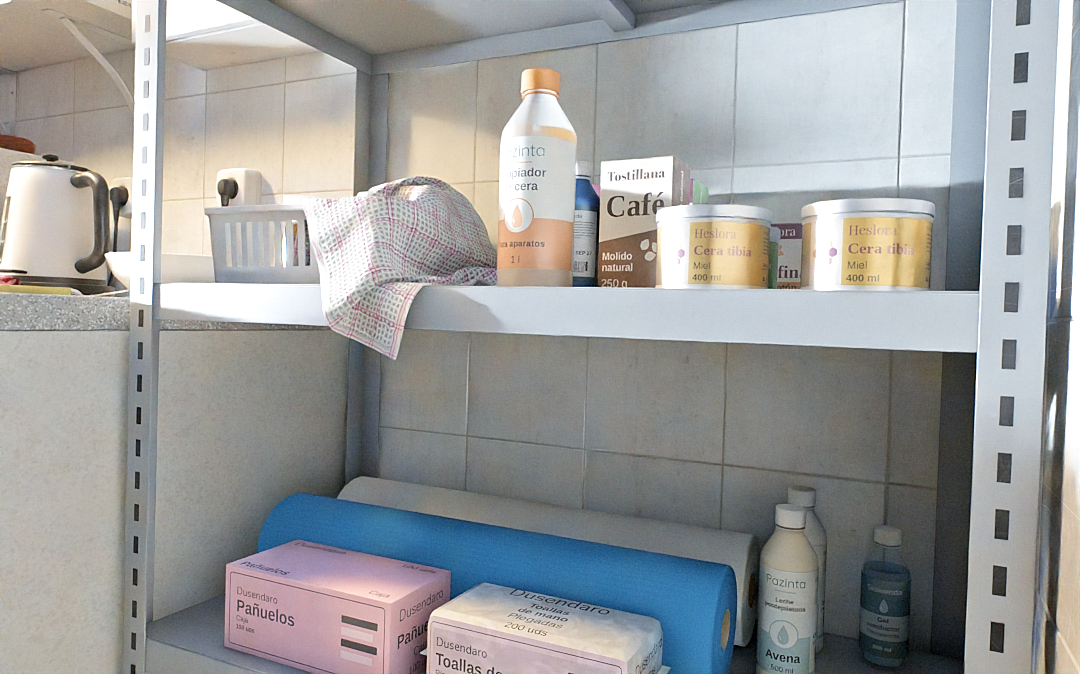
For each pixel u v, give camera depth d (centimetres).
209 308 81.2
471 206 91.1
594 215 84.1
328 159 129.3
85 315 84.3
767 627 78.0
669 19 101.2
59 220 118.7
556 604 74.7
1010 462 48.7
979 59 85.6
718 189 100.1
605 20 100.6
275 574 80.9
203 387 99.0
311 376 117.2
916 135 89.8
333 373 121.7
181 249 145.2
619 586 77.0
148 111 85.0
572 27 107.4
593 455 108.0
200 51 131.5
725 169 99.7
